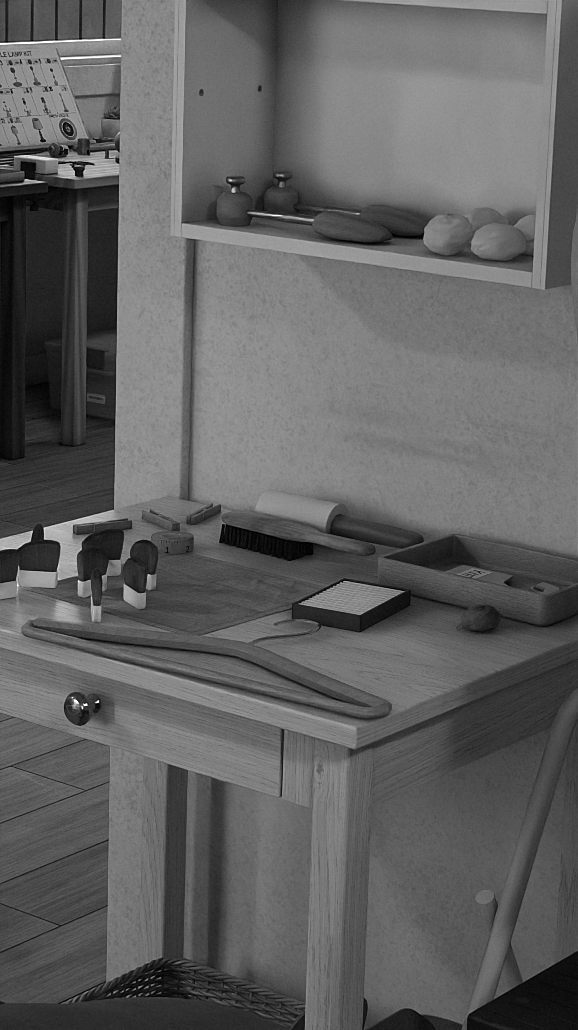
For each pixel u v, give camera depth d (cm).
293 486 301.5
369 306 289.9
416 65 279.4
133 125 304.9
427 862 298.7
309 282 294.7
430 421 287.3
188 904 324.3
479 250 261.3
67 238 677.9
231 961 321.3
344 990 238.8
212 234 280.4
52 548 267.8
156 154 303.4
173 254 304.5
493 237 260.4
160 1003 147.9
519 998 248.8
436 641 255.1
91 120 773.4
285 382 299.5
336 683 236.1
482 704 251.5
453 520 287.7
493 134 274.7
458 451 285.6
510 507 282.6
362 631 257.7
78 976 358.6
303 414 298.6
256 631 256.4
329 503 289.7
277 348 299.3
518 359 278.5
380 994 306.8
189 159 282.2
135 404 312.5
